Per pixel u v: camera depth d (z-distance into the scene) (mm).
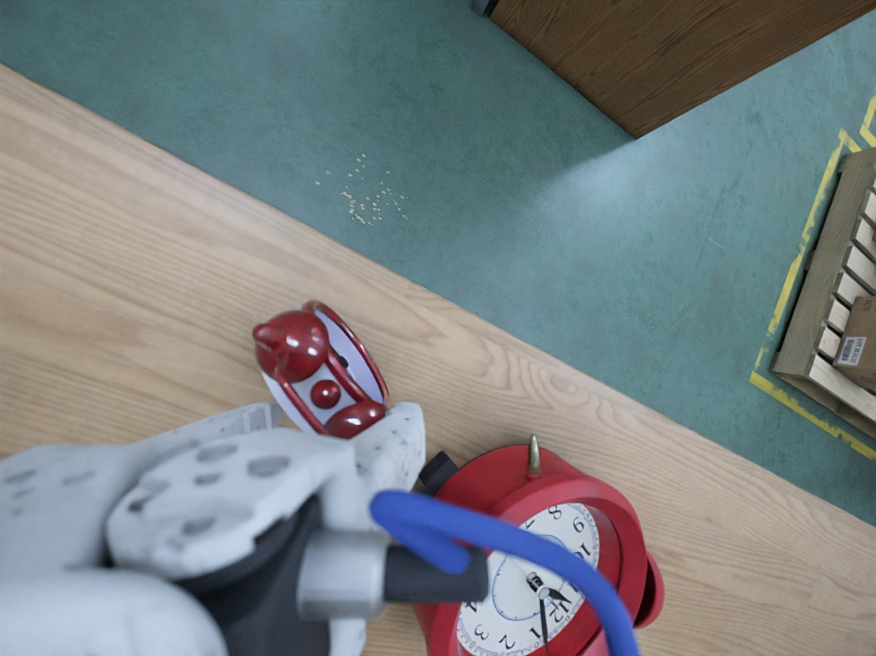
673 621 255
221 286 161
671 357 1389
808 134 1576
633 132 1266
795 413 1630
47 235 142
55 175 142
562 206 1213
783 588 291
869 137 1709
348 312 178
